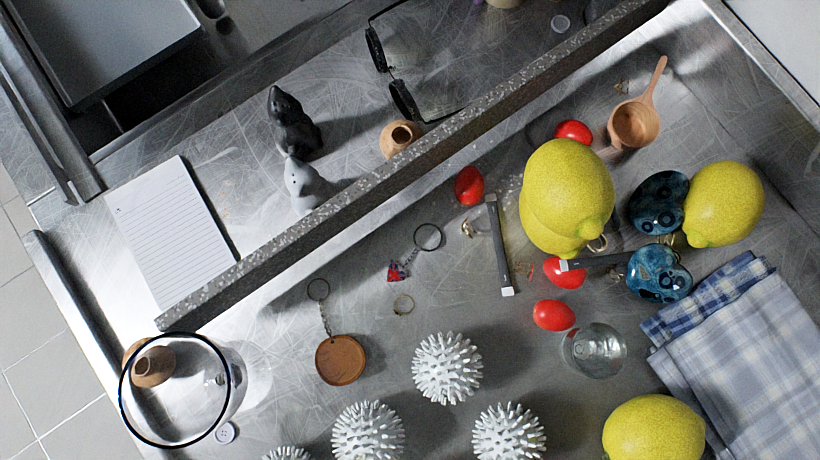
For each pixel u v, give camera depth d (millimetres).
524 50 631
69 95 762
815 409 535
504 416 500
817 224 573
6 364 1411
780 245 581
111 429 1376
